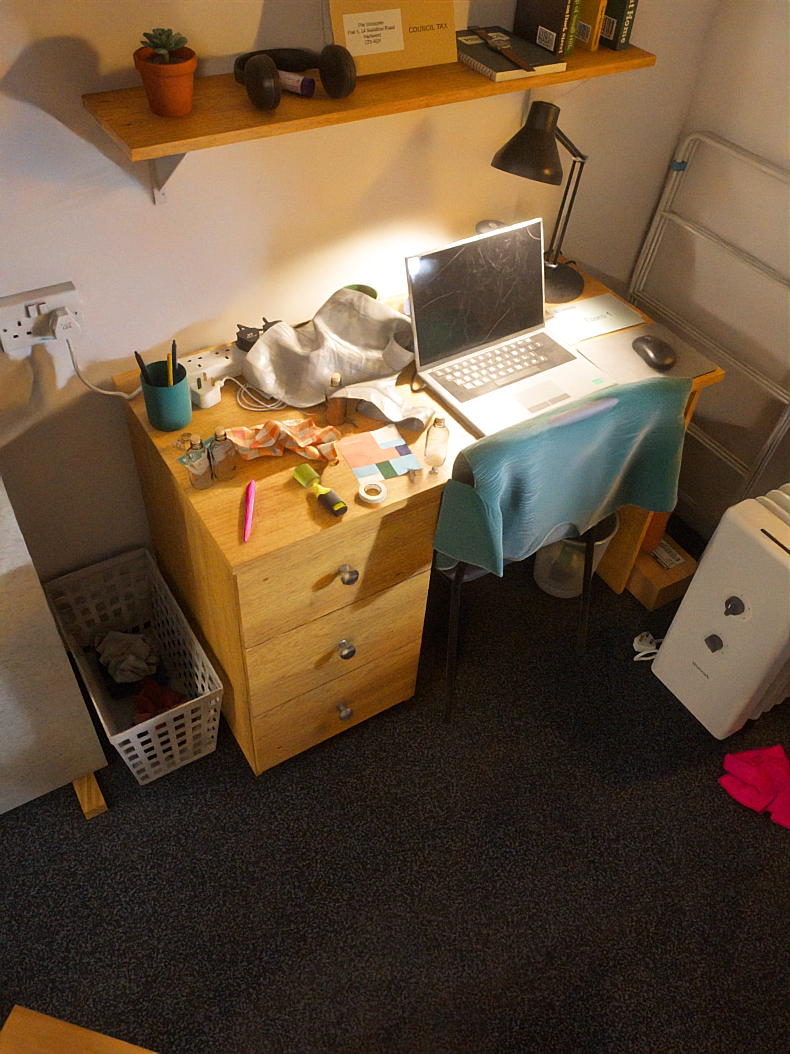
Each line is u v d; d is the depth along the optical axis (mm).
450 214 1851
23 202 1369
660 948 1676
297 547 1382
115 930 1646
